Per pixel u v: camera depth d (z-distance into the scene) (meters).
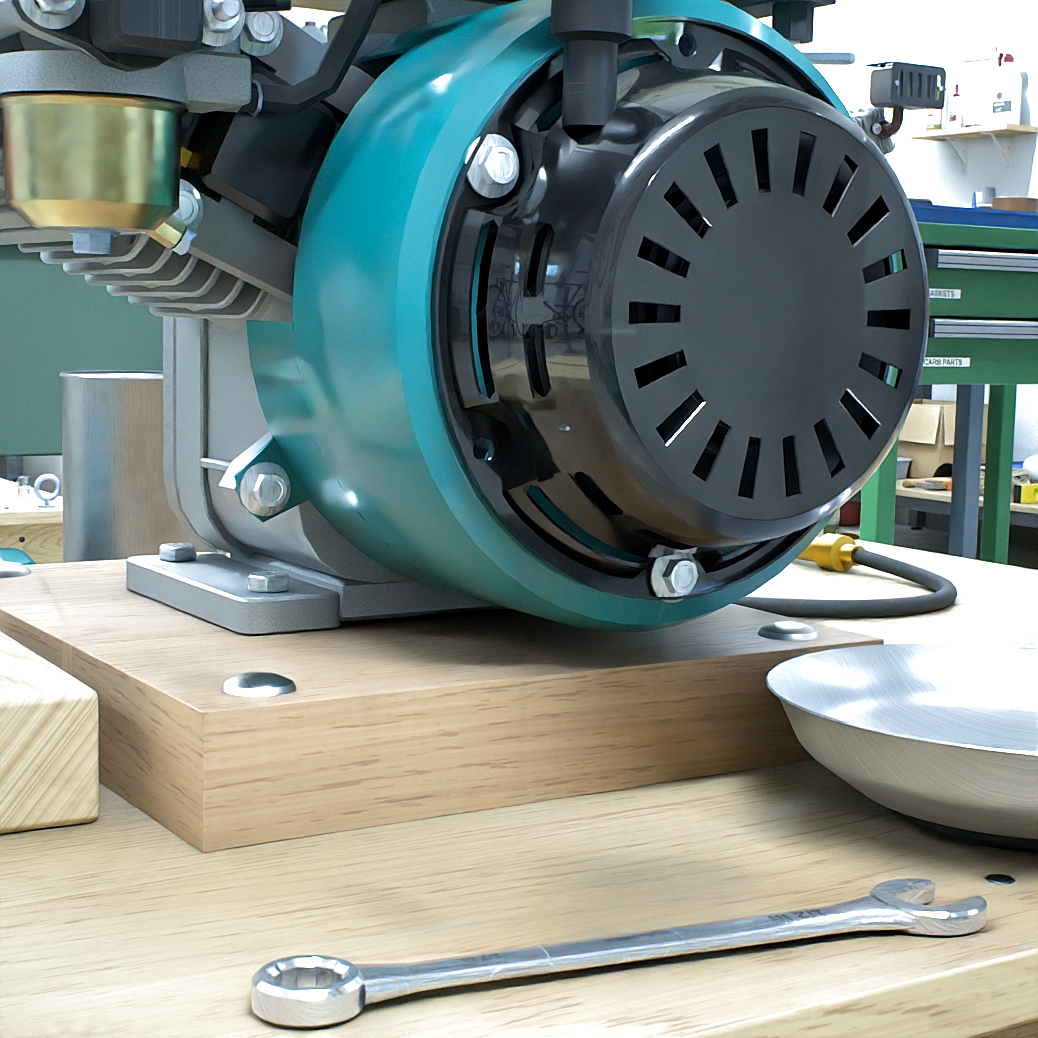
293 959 0.379
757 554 0.566
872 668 0.589
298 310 0.534
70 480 0.842
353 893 0.448
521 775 0.531
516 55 0.502
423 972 0.380
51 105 0.467
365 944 0.412
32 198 0.473
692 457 0.491
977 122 6.101
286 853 0.479
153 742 0.505
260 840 0.487
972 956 0.414
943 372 2.541
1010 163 5.983
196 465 0.646
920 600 0.890
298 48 0.544
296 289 0.534
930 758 0.469
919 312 0.531
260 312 0.597
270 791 0.487
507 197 0.501
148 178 0.478
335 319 0.514
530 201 0.488
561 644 0.581
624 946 0.399
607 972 0.398
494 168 0.491
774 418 0.505
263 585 0.594
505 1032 0.364
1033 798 0.462
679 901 0.448
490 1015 0.372
